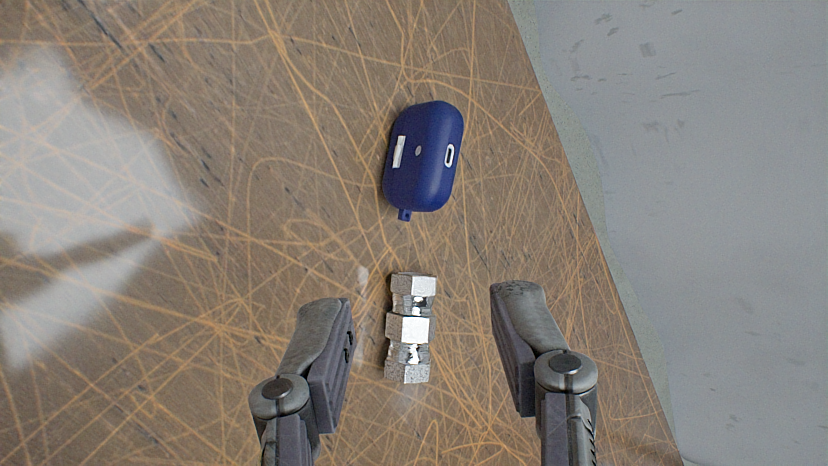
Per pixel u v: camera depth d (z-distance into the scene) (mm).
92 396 236
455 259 372
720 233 421
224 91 260
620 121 428
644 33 348
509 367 118
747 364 527
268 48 272
